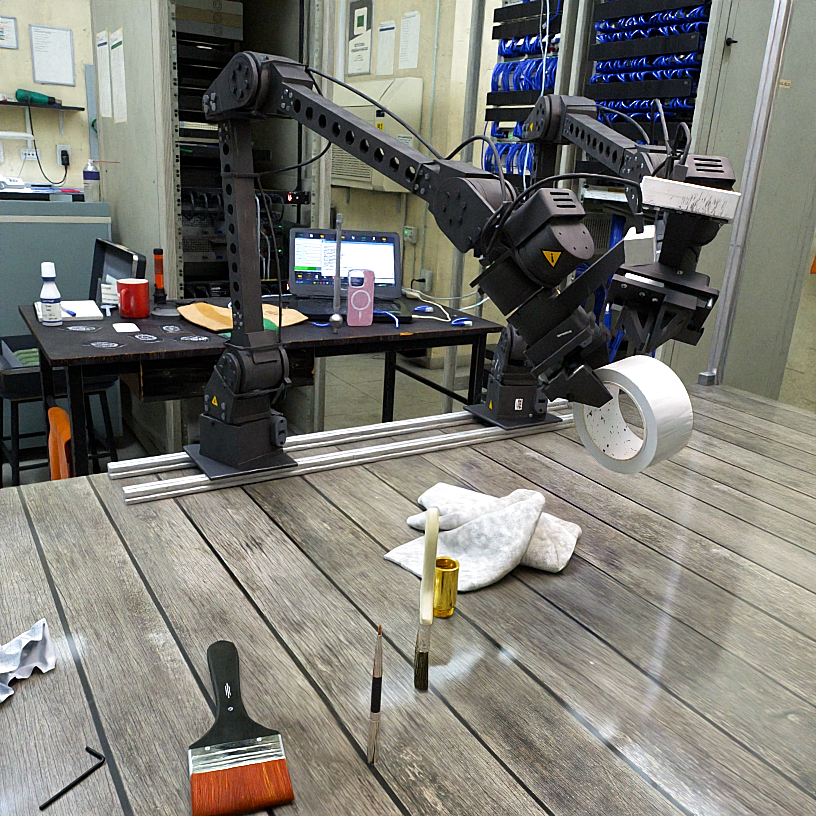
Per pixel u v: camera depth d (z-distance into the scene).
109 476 1.166
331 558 0.973
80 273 2.837
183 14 2.890
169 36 2.287
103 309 2.071
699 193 0.722
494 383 1.476
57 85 4.720
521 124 2.905
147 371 1.742
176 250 2.479
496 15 2.928
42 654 0.742
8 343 2.633
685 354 2.422
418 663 0.735
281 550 0.985
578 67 2.529
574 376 0.715
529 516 0.973
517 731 0.697
